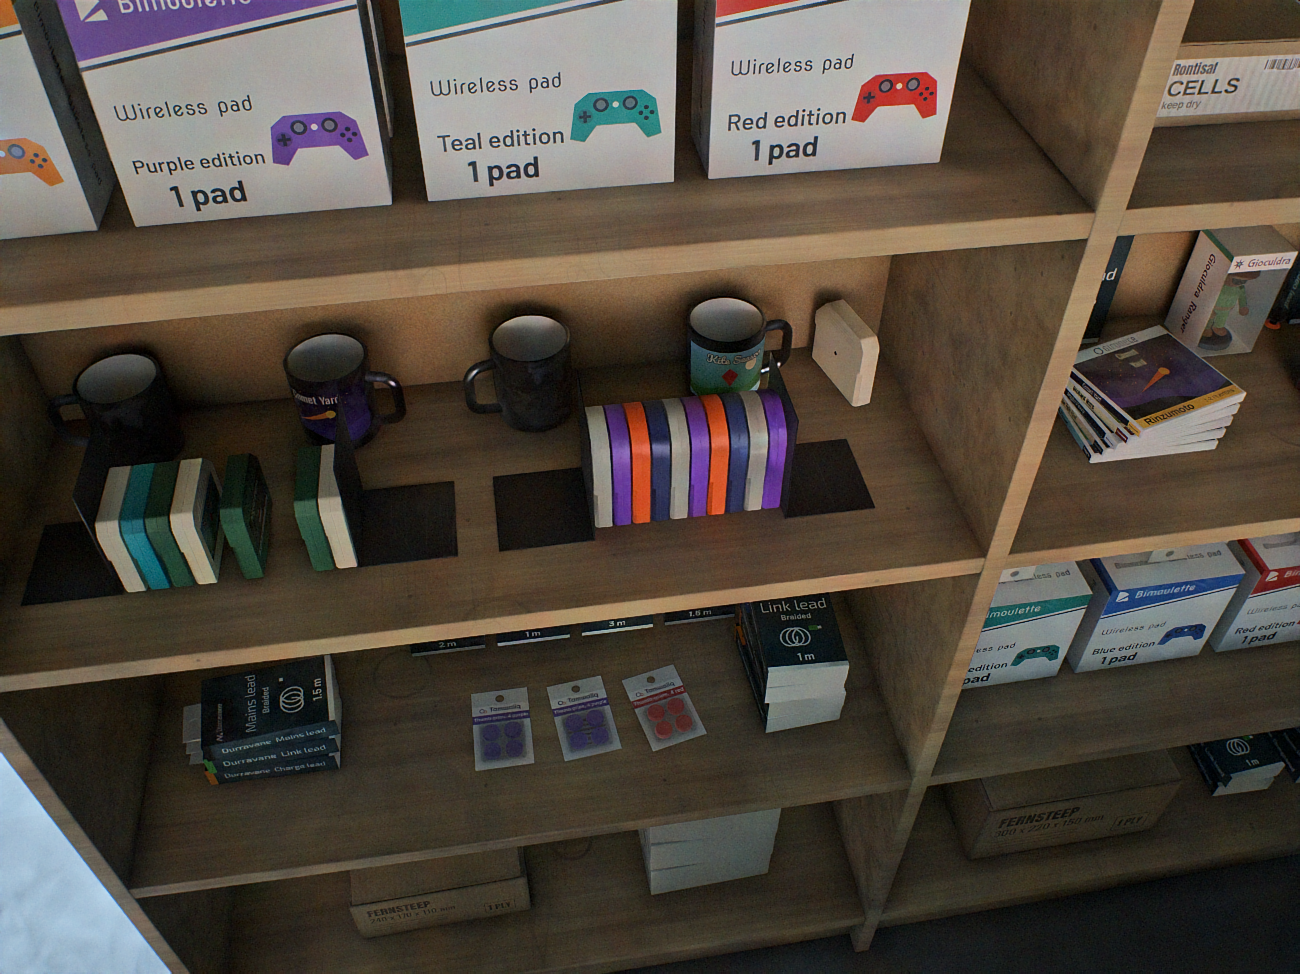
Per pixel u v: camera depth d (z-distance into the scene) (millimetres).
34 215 732
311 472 982
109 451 994
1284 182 804
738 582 1004
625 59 725
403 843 1244
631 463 1010
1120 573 1317
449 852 1249
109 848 1161
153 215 747
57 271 713
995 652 1348
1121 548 1051
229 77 690
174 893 1341
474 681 1402
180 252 728
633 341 1208
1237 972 1629
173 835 1247
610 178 784
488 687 1395
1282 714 1369
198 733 1256
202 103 699
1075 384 1140
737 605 1492
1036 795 1545
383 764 1316
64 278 707
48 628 961
